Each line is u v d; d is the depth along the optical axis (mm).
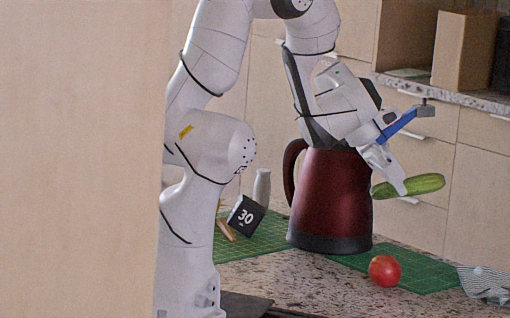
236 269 3001
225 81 2494
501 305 2899
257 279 2946
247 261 3061
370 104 2839
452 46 5311
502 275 3055
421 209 5513
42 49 900
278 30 6013
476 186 5291
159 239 2530
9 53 883
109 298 990
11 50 884
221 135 2434
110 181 965
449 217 5407
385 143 2991
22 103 899
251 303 2660
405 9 5661
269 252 3131
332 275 3013
